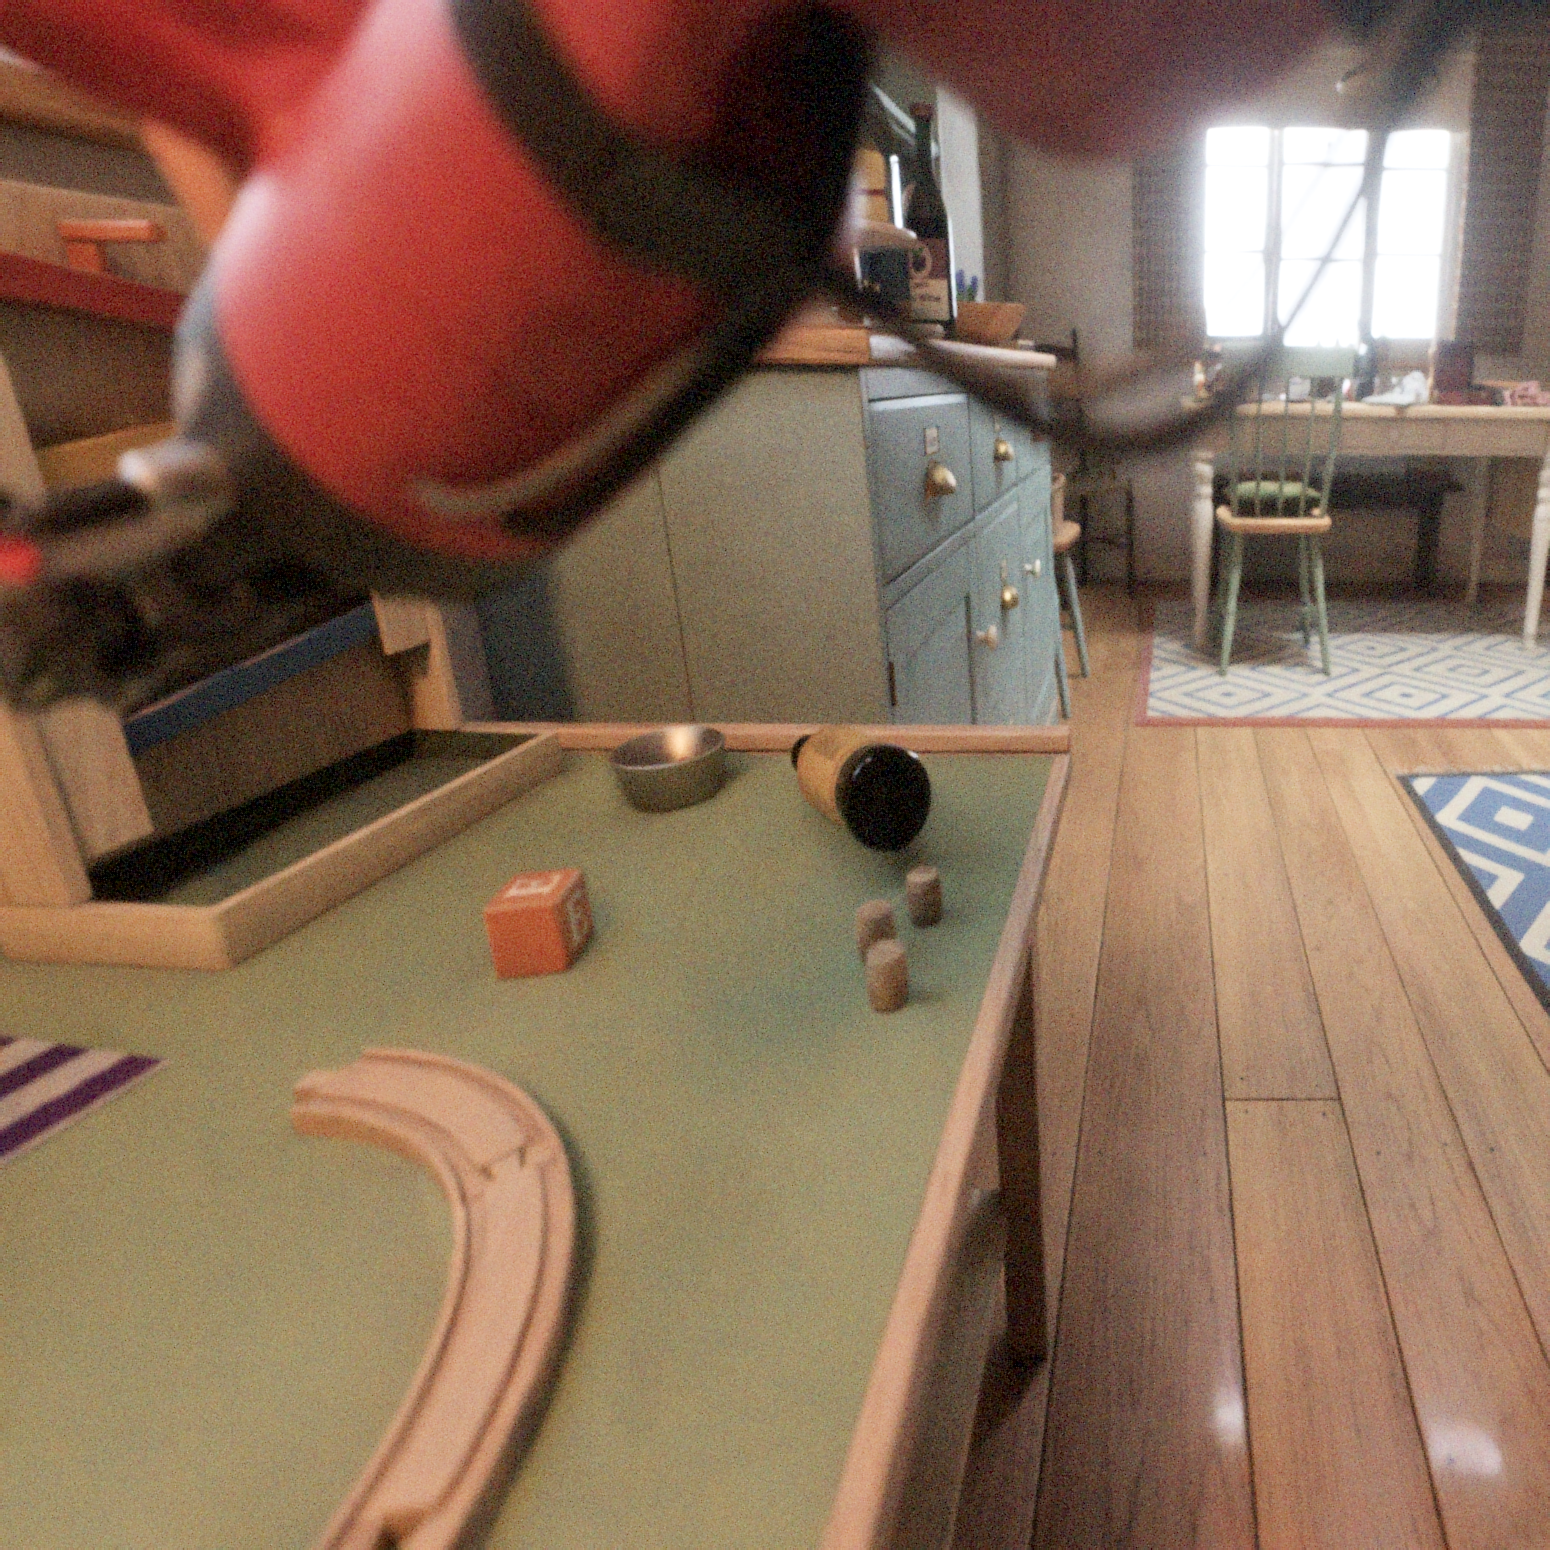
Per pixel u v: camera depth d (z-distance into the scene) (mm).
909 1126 422
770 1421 303
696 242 131
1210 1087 1313
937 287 1431
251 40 162
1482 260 4016
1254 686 2977
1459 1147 1217
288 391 161
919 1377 328
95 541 178
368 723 733
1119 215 4065
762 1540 273
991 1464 858
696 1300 342
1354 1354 959
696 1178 394
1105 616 3825
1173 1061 1362
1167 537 4452
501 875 624
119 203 562
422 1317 335
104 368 556
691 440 924
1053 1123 1247
